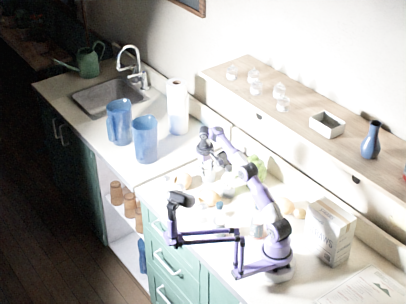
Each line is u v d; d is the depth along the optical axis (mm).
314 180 2447
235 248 1990
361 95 2048
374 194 2173
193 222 2382
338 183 2324
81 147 3107
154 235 2642
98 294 3228
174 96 2766
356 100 2077
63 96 3254
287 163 2565
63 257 3467
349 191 2286
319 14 2078
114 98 3462
